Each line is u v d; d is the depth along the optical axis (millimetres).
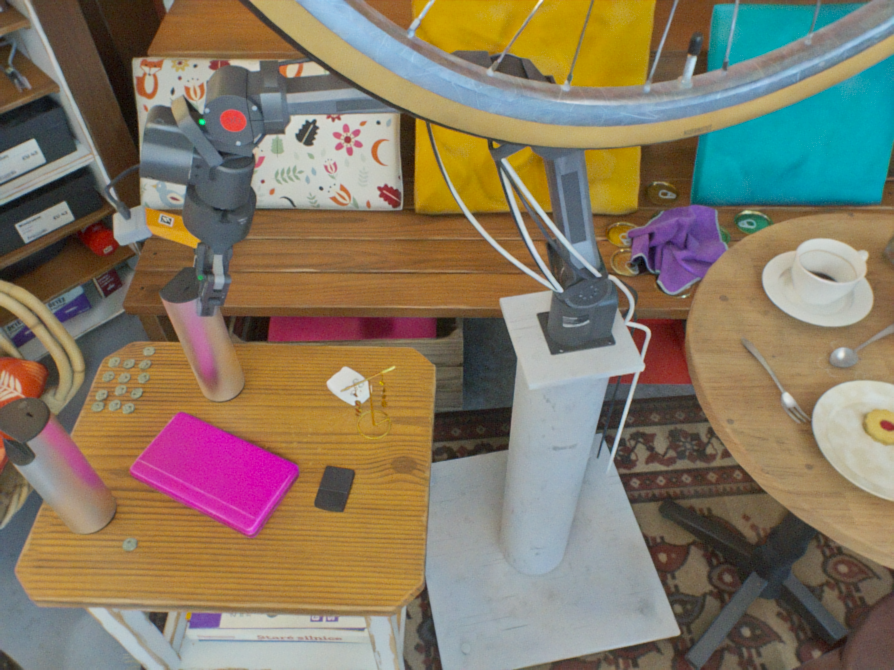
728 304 1078
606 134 511
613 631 1503
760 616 1531
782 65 516
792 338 1036
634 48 1537
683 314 1509
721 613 1472
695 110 520
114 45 1953
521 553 1517
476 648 1487
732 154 1607
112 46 1950
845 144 1581
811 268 1088
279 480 955
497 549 1616
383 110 750
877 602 1090
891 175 1744
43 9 1508
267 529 940
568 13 1504
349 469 977
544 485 1291
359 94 735
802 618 1492
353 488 974
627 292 987
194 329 941
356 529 937
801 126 1571
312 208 1691
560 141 504
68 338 1373
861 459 908
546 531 1424
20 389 1356
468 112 467
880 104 1560
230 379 1036
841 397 954
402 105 450
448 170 1593
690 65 501
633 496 1704
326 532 936
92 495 899
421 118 464
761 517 1667
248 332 1838
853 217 1190
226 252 849
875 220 1184
